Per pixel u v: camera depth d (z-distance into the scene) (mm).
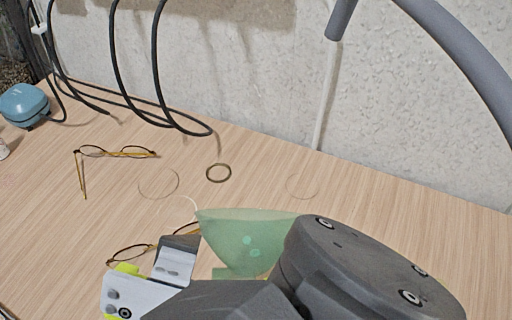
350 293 66
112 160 429
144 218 366
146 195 388
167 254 199
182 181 402
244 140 449
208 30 399
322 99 375
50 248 337
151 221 363
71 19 497
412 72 318
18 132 477
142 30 446
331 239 86
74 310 289
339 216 363
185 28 412
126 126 476
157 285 175
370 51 325
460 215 356
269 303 56
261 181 400
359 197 380
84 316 286
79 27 502
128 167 420
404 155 393
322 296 61
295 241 82
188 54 441
